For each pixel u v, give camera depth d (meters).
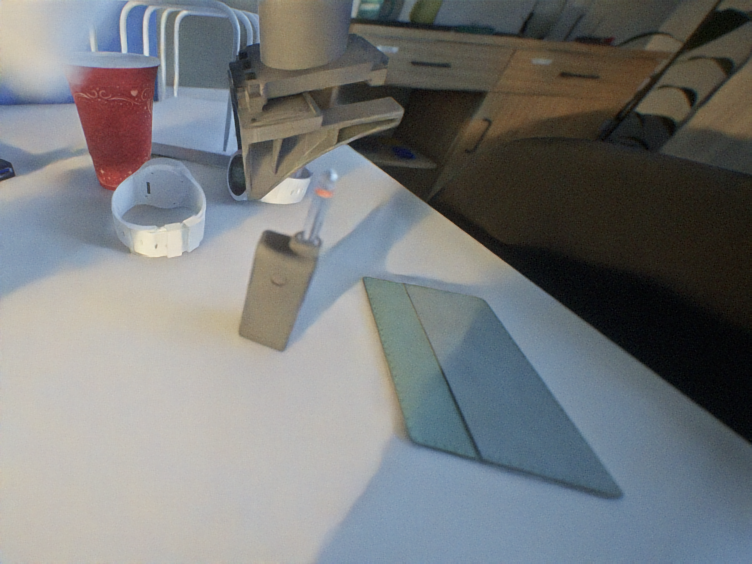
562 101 1.131
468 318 0.174
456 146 1.218
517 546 0.098
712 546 0.102
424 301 0.183
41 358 0.140
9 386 0.128
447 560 0.095
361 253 0.224
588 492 0.112
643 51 1.036
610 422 0.134
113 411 0.123
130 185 0.227
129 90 0.220
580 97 1.127
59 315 0.160
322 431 0.123
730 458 0.125
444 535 0.099
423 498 0.107
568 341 0.169
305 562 0.092
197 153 0.333
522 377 0.145
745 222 0.169
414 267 0.214
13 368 0.135
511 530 0.102
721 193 0.177
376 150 1.394
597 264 0.215
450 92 1.249
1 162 0.277
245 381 0.138
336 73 0.179
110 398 0.127
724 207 0.175
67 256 0.198
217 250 0.215
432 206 0.317
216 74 1.339
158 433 0.118
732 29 1.089
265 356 0.149
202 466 0.110
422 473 0.113
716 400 0.166
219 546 0.094
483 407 0.132
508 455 0.117
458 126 1.209
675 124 1.203
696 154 1.029
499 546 0.098
